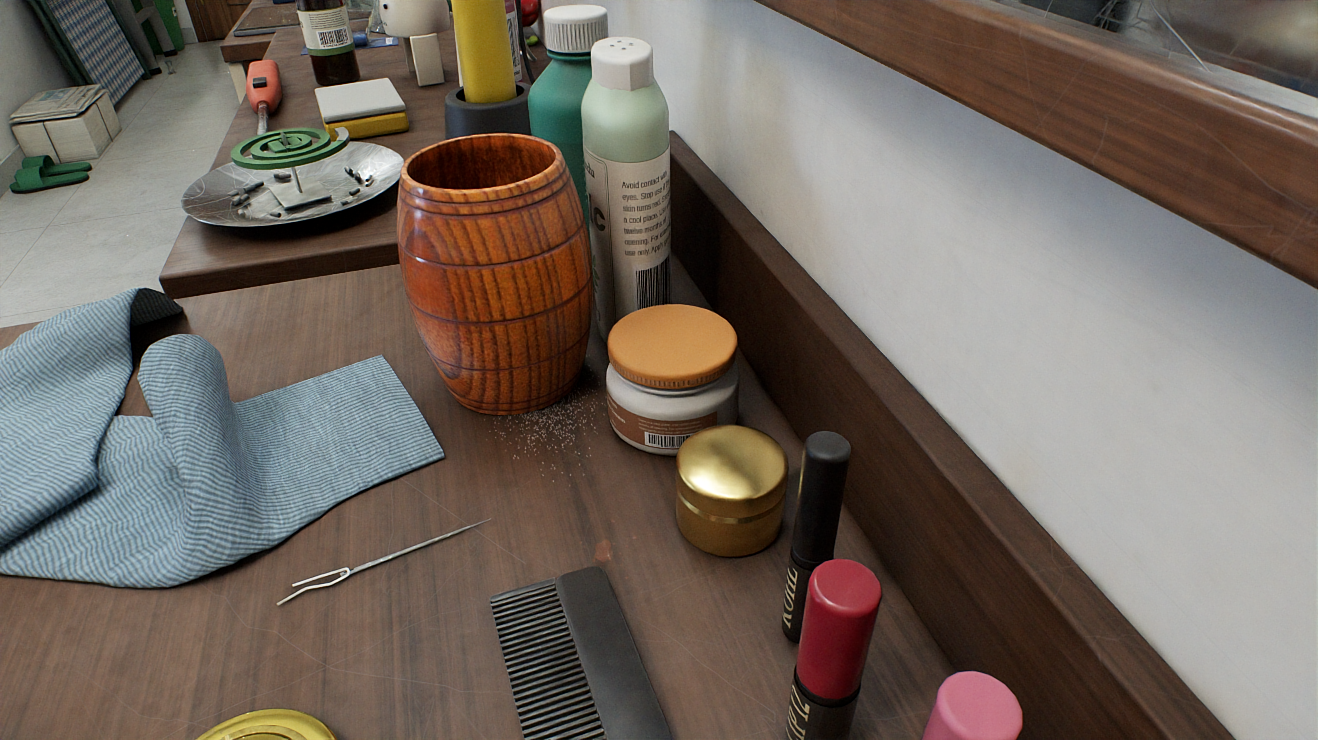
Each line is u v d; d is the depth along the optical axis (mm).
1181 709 165
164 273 466
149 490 307
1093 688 180
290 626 260
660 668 244
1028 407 209
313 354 391
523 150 335
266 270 479
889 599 263
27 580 277
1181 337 159
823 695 196
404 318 416
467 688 240
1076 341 188
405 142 637
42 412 349
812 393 308
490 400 337
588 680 237
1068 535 203
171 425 288
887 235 263
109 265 2219
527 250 297
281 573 278
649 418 311
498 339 312
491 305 302
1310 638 142
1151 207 160
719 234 381
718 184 399
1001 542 206
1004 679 215
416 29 730
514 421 344
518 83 548
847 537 285
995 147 203
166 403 293
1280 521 144
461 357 320
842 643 182
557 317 318
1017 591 202
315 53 755
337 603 267
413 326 409
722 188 394
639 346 314
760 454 276
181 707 236
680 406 307
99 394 362
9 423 342
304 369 380
